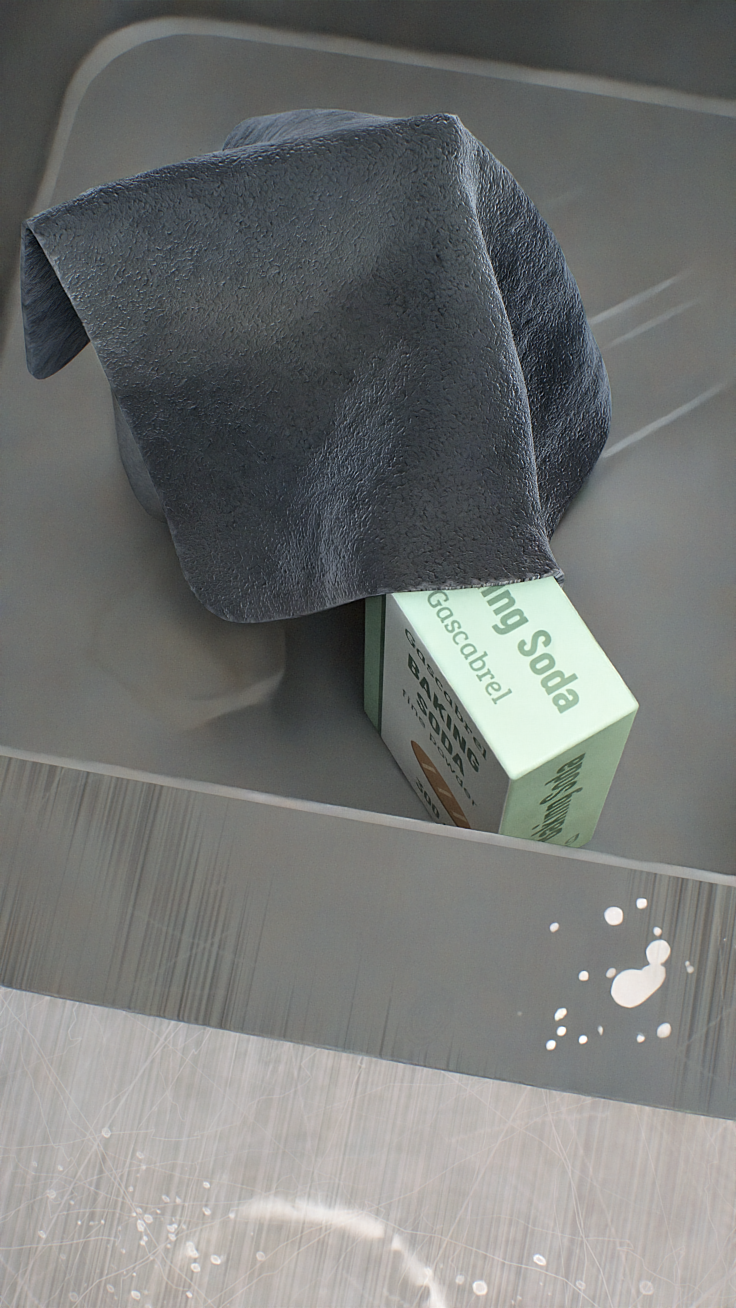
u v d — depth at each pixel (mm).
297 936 524
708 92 791
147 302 597
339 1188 505
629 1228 501
